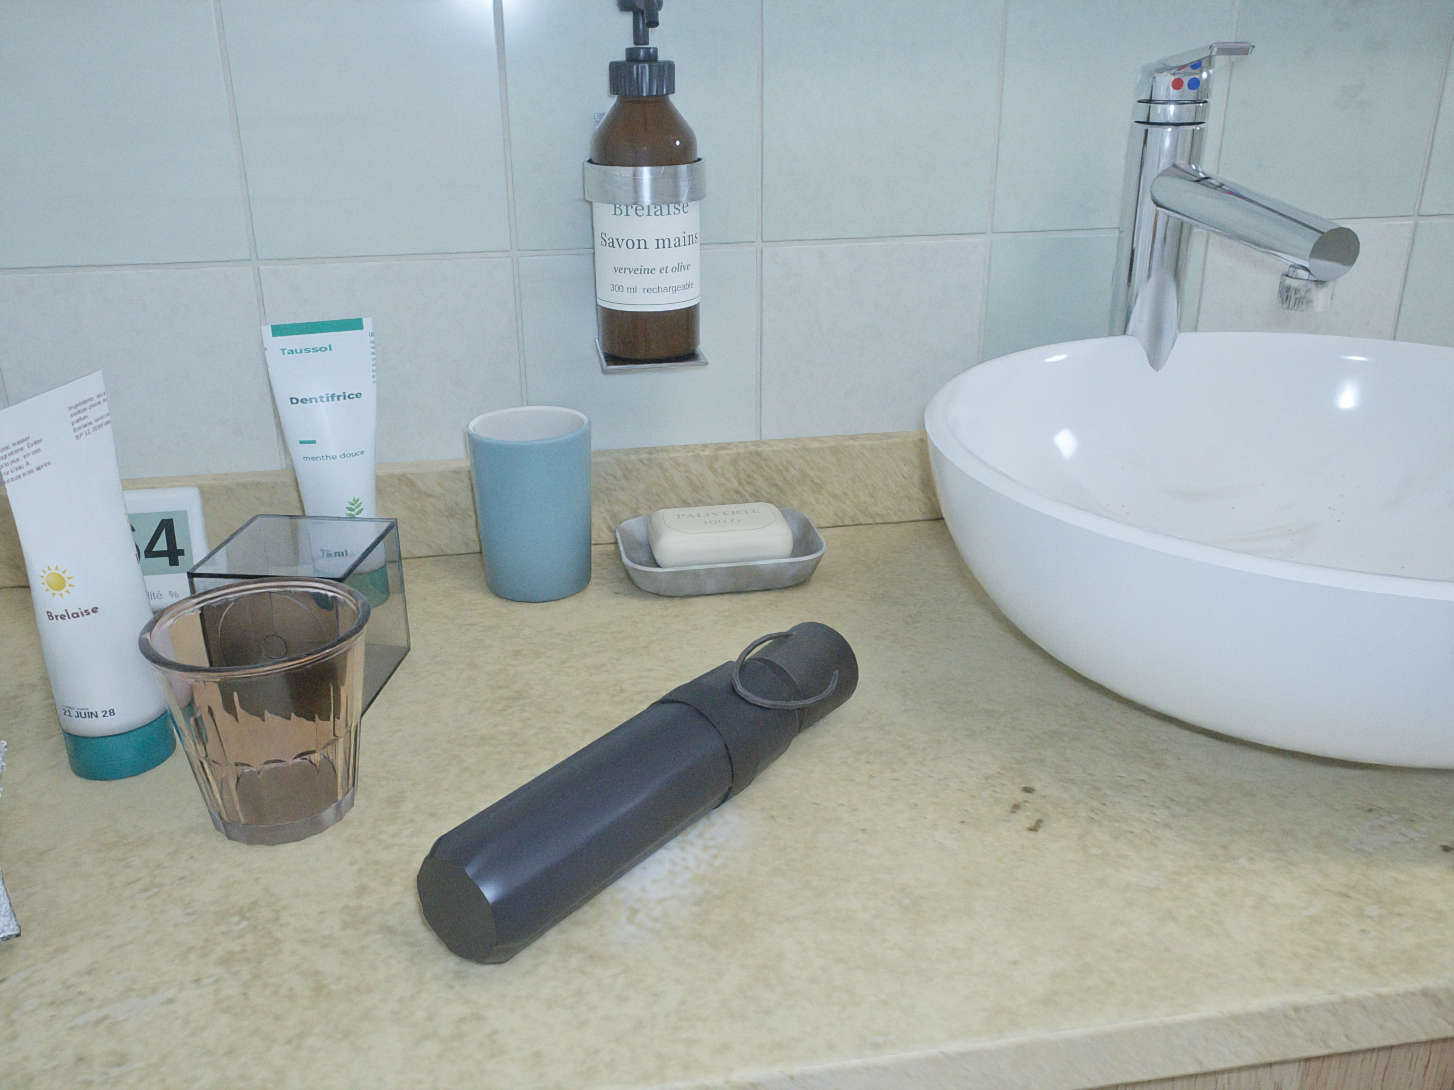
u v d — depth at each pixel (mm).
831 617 744
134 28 707
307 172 749
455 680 677
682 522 781
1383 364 773
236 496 792
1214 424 801
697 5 752
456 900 454
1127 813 562
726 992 461
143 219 743
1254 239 664
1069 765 597
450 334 797
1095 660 552
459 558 828
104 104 718
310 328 711
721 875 523
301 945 487
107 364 769
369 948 485
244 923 499
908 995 459
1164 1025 450
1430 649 458
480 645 714
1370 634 462
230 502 793
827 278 826
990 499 557
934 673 680
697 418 845
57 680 574
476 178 767
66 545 550
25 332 755
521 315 802
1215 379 799
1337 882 517
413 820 561
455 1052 436
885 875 523
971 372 717
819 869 526
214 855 539
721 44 762
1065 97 809
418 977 470
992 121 807
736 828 553
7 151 719
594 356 818
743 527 775
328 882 521
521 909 448
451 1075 427
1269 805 567
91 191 733
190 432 792
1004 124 809
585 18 744
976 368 724
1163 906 504
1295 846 539
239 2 711
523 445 721
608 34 750
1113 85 812
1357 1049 472
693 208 734
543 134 764
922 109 797
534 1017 451
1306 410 793
